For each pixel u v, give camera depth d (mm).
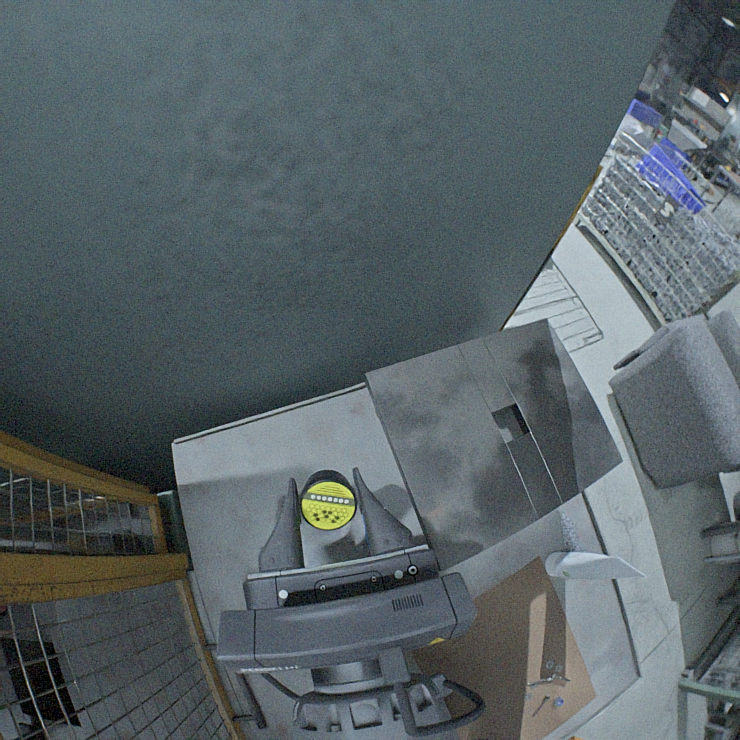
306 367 485
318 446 492
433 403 382
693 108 2624
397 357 562
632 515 1225
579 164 272
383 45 144
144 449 536
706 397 879
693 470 952
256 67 137
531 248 397
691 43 3050
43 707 248
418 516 334
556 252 1977
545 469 350
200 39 108
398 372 398
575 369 411
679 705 679
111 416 401
